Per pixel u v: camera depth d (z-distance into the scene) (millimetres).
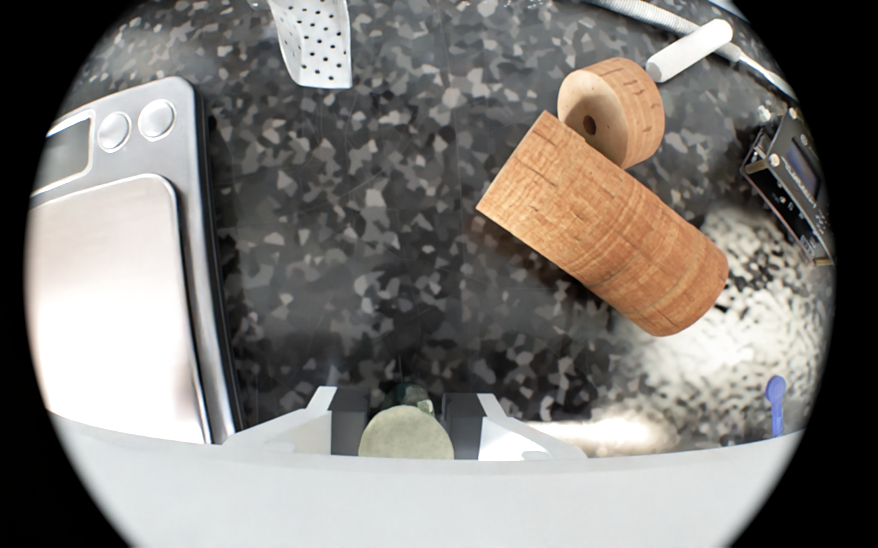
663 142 117
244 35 111
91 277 90
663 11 113
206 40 110
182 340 91
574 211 84
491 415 88
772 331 117
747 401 116
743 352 116
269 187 110
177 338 91
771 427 116
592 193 82
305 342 109
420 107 113
